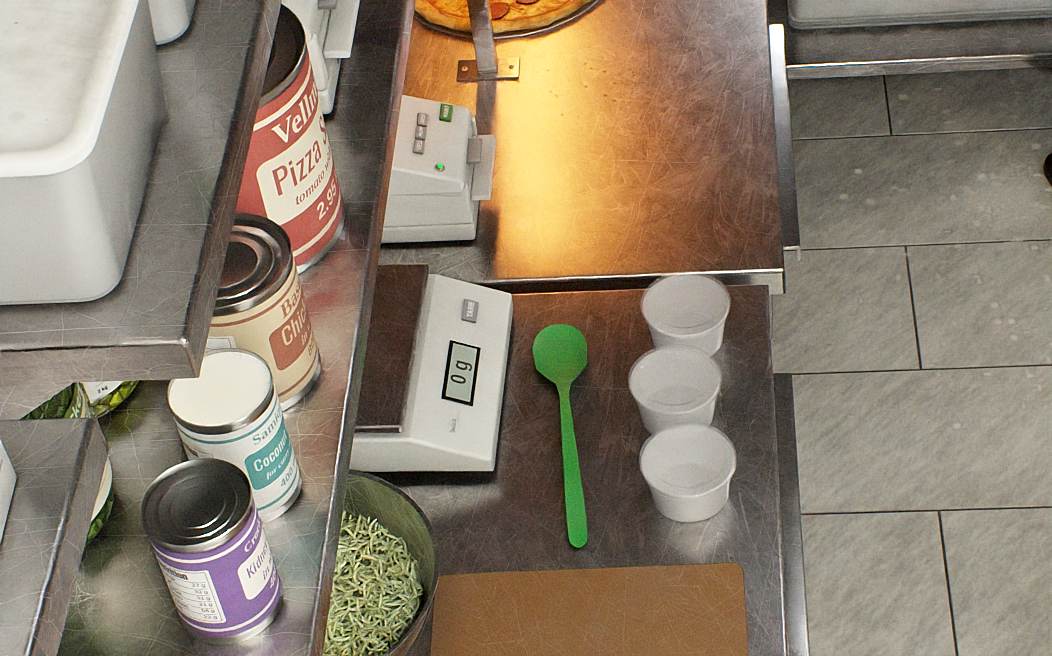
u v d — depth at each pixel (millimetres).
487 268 2238
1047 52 3547
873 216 3521
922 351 3284
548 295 2171
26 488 969
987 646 2869
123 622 1333
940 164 3601
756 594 1867
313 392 1466
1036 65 3566
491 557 1925
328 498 1393
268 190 1486
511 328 2141
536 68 2484
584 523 1933
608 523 1942
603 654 1820
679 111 2401
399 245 2278
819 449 3156
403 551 1879
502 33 2536
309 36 1626
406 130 2237
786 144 2415
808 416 3206
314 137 1505
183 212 1103
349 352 1492
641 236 2253
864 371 3267
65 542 951
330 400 1459
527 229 2278
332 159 1564
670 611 1847
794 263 3455
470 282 2227
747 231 2244
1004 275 3390
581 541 1923
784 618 1846
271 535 1374
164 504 1266
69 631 1331
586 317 2142
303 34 1485
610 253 2238
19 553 941
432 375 2023
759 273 2202
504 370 2073
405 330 2040
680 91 2428
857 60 3578
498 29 2527
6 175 968
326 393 1464
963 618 2907
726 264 2209
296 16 1494
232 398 1324
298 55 1469
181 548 1236
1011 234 3459
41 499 964
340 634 1818
